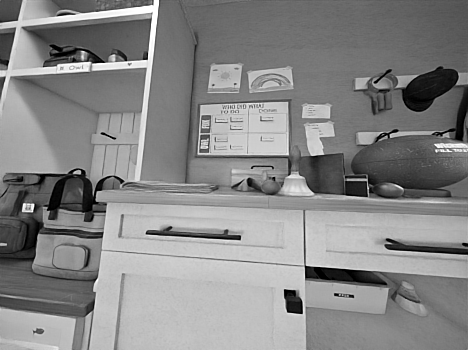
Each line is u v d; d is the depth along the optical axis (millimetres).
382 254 247
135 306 282
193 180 766
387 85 698
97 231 366
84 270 353
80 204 488
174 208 287
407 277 429
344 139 710
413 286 374
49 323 289
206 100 809
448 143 283
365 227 256
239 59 816
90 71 492
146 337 273
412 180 309
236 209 275
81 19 525
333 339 291
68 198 502
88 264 356
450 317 339
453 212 220
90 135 812
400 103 702
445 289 349
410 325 323
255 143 737
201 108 789
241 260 264
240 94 792
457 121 668
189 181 767
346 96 733
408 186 325
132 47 646
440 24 724
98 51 670
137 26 557
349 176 283
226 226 281
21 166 564
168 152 590
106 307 279
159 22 506
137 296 284
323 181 335
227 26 848
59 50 556
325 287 359
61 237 381
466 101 674
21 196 468
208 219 286
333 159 327
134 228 299
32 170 594
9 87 530
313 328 312
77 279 353
